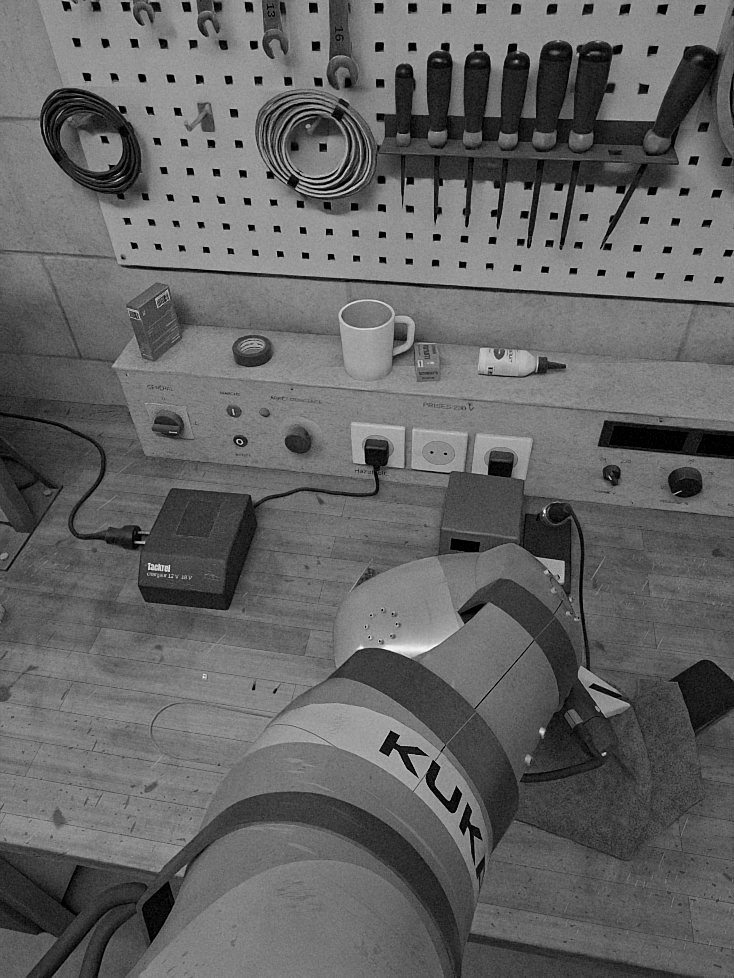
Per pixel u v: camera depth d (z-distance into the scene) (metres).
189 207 0.996
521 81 0.778
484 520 0.977
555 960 1.437
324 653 0.933
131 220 1.026
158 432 1.163
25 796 0.813
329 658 0.928
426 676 0.366
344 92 0.852
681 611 0.963
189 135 0.923
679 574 1.006
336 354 1.083
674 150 0.822
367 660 0.384
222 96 0.881
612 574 1.010
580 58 0.757
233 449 1.164
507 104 0.797
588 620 0.957
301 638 0.951
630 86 0.795
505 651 0.403
